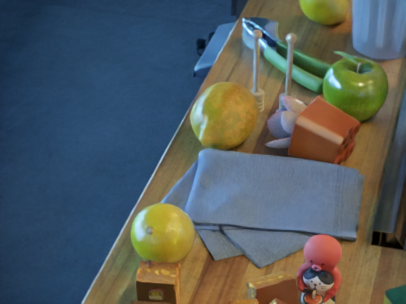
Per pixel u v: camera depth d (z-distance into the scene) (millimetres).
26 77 3431
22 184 2950
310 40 1444
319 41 1442
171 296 978
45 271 2652
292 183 1152
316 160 1182
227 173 1160
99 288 1017
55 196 2909
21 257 2693
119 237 1082
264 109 1294
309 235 1087
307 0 1441
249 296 979
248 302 946
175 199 1128
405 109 1264
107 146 3118
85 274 2647
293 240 1078
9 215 2834
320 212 1113
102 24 3749
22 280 2622
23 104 3295
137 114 3268
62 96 3341
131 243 1075
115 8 3854
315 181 1155
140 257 1057
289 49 1230
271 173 1160
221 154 1172
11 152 3077
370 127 1268
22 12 3806
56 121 3221
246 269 1047
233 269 1046
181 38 3681
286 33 1458
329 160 1173
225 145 1189
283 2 1537
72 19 3773
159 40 3664
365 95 1230
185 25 3762
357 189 1156
